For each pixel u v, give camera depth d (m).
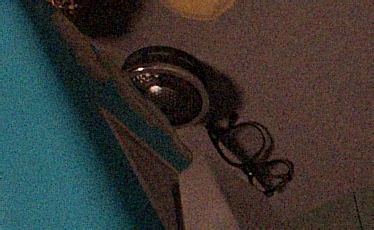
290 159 0.539
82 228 0.055
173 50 0.387
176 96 0.375
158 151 0.099
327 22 0.403
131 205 0.058
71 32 0.106
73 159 0.063
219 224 0.052
